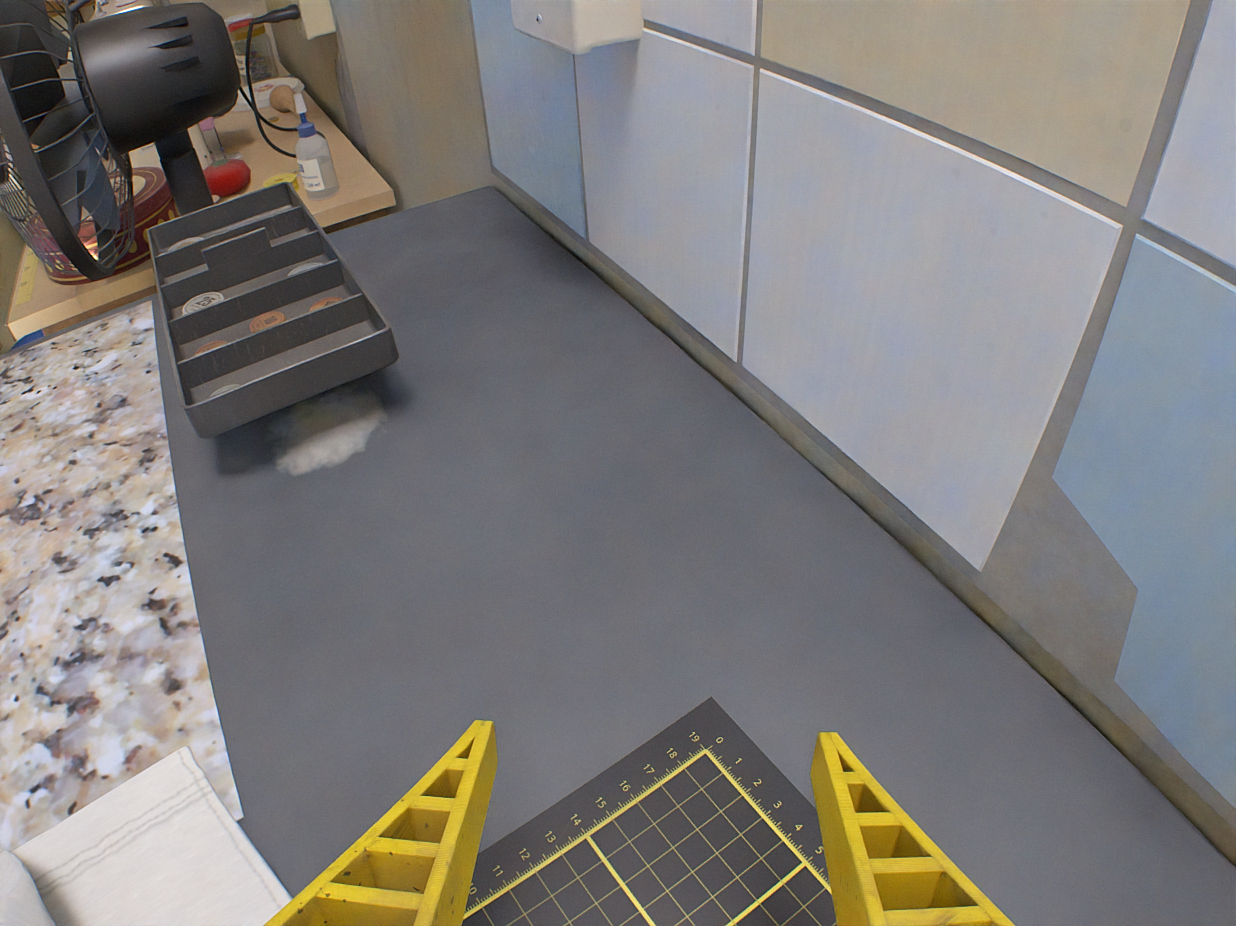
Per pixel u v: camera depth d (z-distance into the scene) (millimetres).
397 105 795
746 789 245
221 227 495
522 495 352
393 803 248
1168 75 152
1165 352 182
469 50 548
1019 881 217
